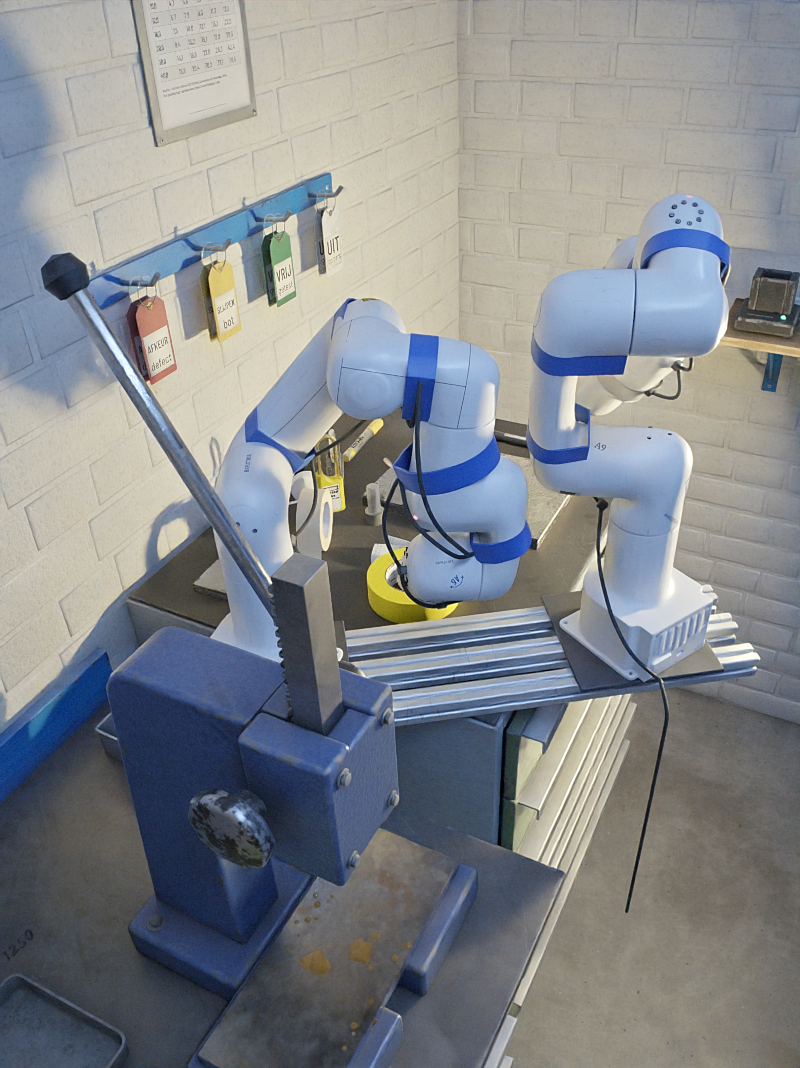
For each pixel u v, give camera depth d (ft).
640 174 5.779
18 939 3.156
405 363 2.634
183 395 4.271
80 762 3.845
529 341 6.833
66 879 3.360
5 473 3.416
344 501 4.669
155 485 4.231
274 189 4.507
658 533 3.192
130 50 3.426
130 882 3.342
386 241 5.661
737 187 5.533
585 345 2.655
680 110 5.450
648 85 5.465
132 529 4.161
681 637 3.378
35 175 3.188
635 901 6.278
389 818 3.540
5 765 3.642
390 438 5.302
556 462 3.059
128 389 2.192
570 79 5.666
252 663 2.316
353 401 2.668
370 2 4.834
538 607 3.810
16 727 3.675
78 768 3.818
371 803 2.294
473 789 3.681
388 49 5.124
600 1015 5.618
